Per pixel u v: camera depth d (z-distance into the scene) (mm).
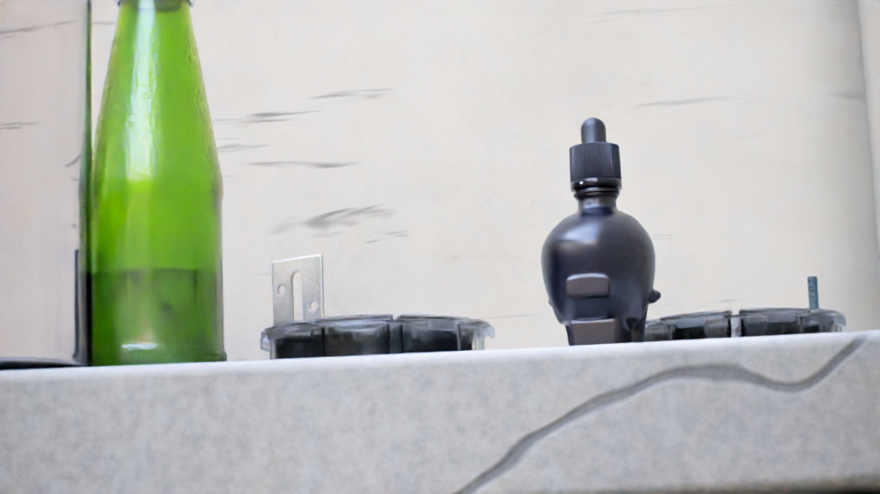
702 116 1161
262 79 1189
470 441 708
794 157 1151
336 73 1185
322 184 1174
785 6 1168
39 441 722
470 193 1165
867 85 1135
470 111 1174
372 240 1165
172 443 717
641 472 700
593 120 794
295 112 1183
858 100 1154
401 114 1177
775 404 700
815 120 1154
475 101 1175
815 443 696
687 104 1163
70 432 721
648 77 1168
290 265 922
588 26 1177
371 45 1187
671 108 1163
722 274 1143
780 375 702
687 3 1174
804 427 698
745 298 1139
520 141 1168
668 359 706
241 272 1169
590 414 705
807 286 1056
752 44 1166
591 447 703
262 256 1170
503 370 711
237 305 1166
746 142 1156
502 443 706
